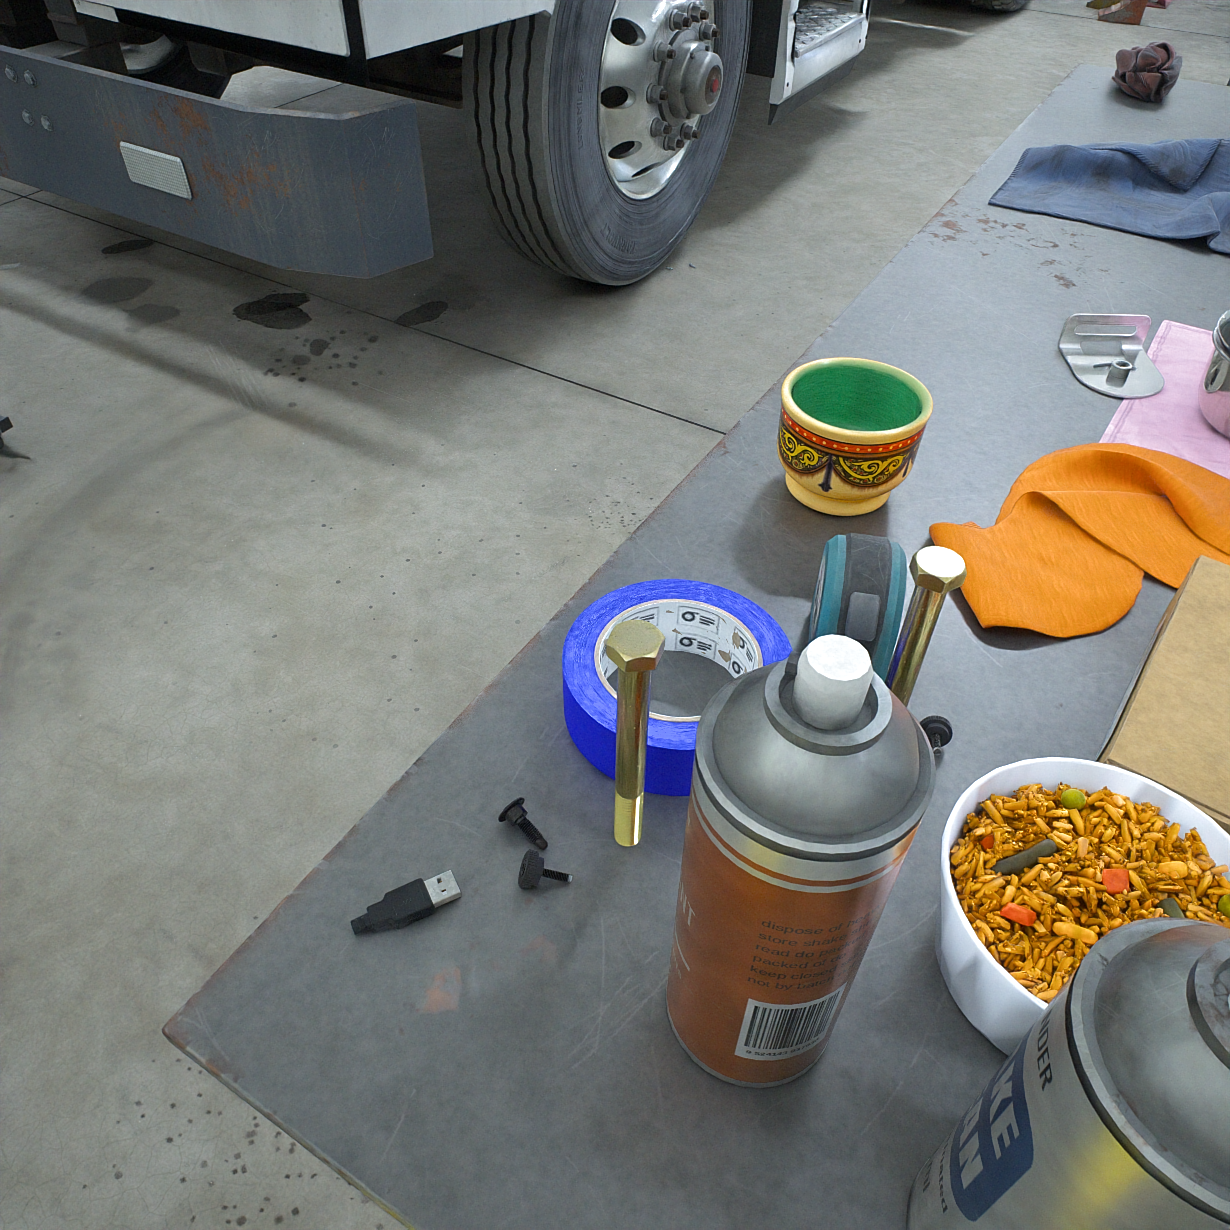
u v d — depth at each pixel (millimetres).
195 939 1303
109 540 1901
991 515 605
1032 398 706
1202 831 372
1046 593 544
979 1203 262
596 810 442
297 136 1621
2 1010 1231
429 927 400
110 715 1582
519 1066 360
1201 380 683
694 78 2320
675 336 2530
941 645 522
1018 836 373
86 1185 1089
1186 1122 189
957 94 4083
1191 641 456
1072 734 479
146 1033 1212
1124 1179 201
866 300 815
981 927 345
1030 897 353
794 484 610
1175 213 948
